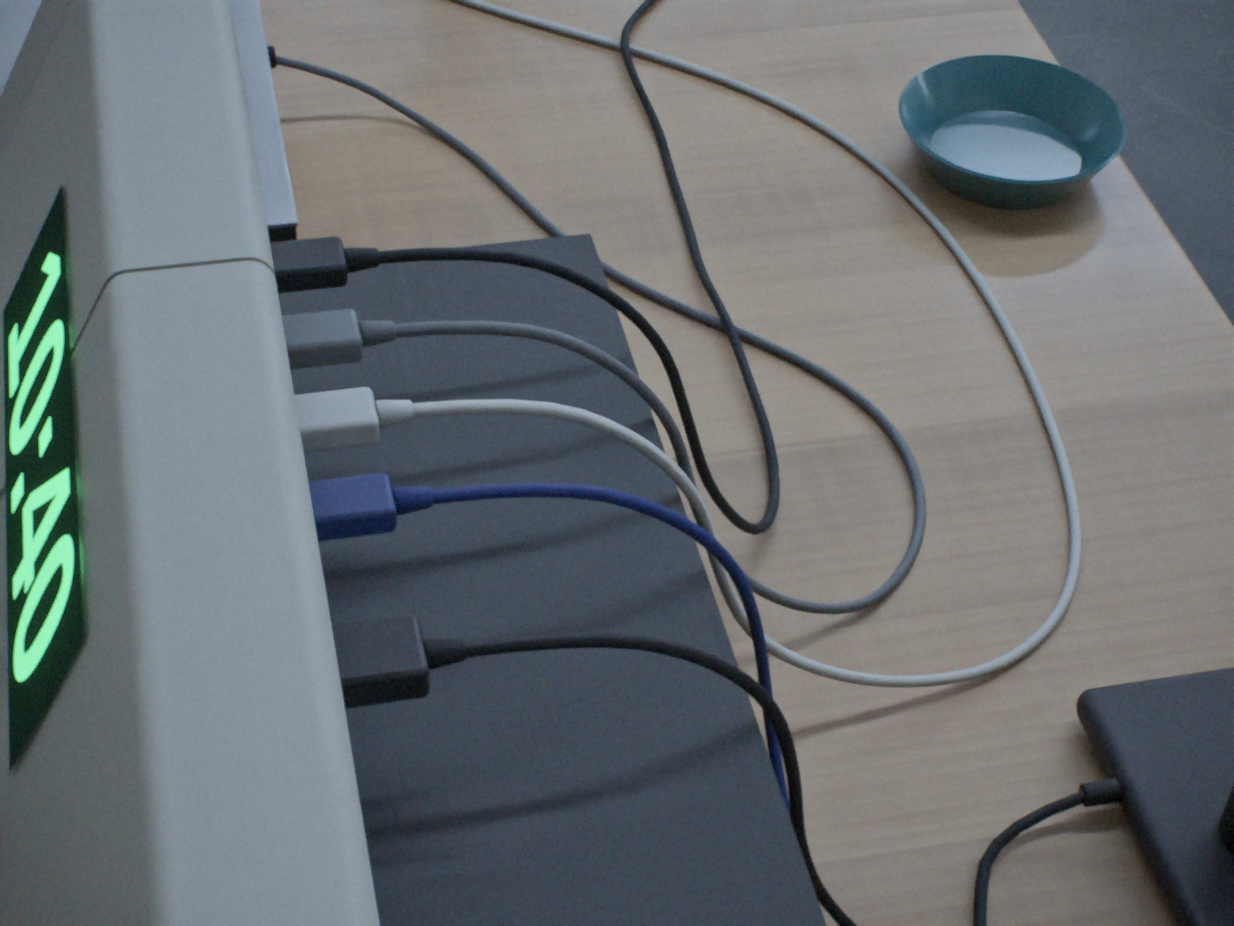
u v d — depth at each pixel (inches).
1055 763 27.72
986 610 29.67
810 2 41.30
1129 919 25.98
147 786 14.32
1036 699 28.51
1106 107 37.40
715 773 22.01
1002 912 25.99
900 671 28.79
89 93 20.49
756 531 29.77
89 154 19.90
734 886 20.98
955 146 37.55
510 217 35.93
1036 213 36.51
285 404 17.16
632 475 25.22
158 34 20.99
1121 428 32.54
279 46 39.54
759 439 32.09
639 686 22.83
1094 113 37.58
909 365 33.46
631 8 40.92
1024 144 37.67
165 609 15.42
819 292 34.73
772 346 33.47
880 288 34.86
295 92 38.45
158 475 16.44
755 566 30.14
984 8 41.35
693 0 41.21
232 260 18.46
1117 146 36.38
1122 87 105.81
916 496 31.10
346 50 39.51
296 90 38.50
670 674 22.97
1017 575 30.19
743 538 30.54
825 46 40.17
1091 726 27.57
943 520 30.95
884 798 27.21
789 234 35.84
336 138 37.44
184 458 16.59
